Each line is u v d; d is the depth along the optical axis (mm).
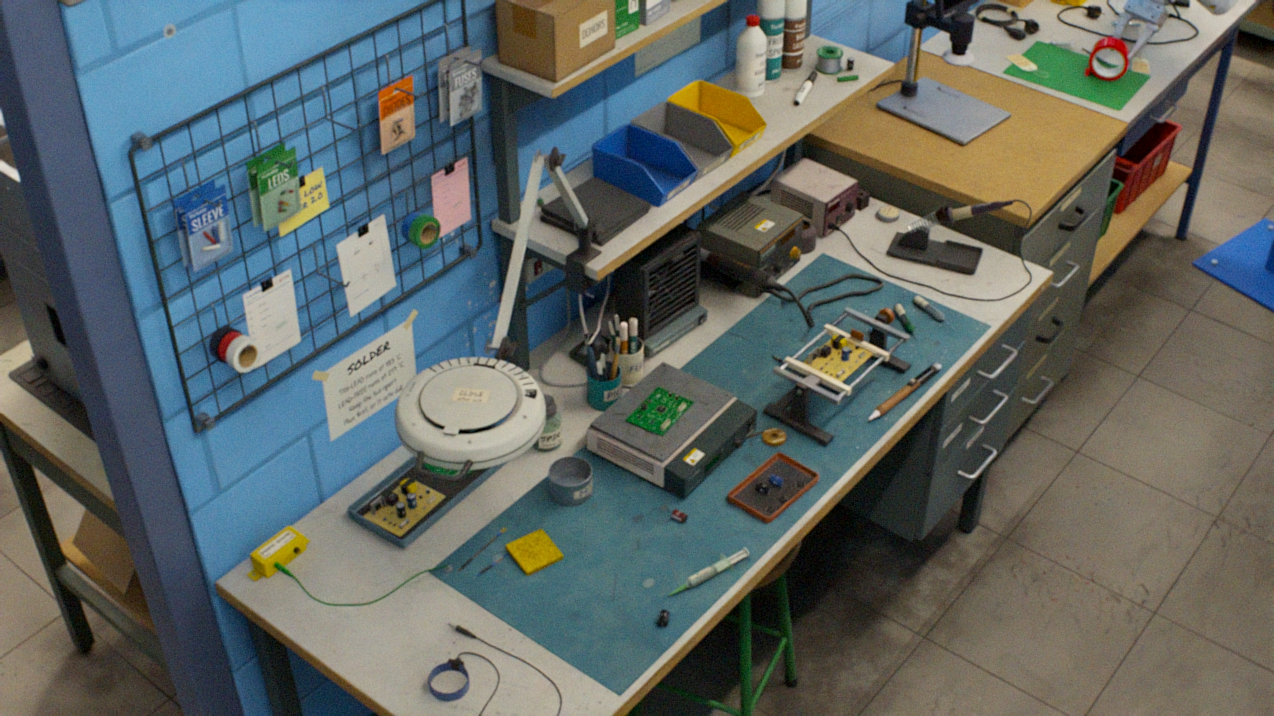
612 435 2605
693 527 2523
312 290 2349
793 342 2925
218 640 2514
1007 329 3030
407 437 2002
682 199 2688
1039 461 3809
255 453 2391
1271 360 4147
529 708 2220
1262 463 3803
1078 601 3427
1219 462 3806
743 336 2939
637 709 3074
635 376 2815
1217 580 3477
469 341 2750
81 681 3211
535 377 2837
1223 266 4491
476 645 2316
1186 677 3244
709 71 3040
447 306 2650
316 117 2202
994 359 3039
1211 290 4413
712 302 3030
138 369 2124
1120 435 3890
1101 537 3592
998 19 3935
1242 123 5236
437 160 2468
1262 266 4495
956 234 3235
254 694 2640
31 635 3311
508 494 2585
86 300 1995
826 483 2610
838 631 3357
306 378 2420
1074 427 3914
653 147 2741
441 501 2564
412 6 2270
